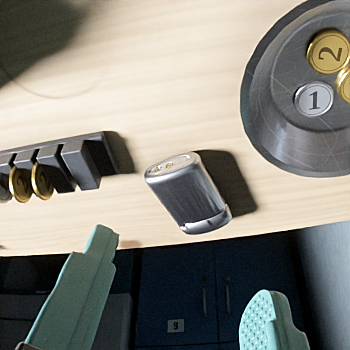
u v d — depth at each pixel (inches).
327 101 6.96
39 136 8.16
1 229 10.91
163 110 7.59
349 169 7.33
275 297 5.62
